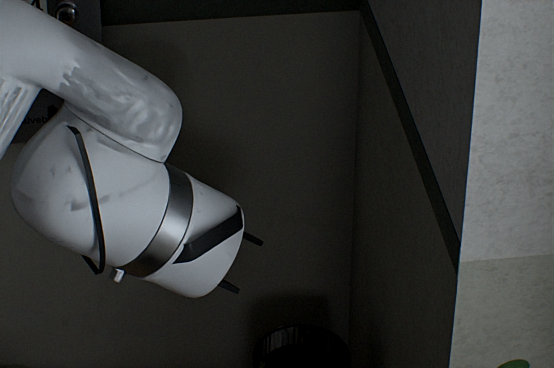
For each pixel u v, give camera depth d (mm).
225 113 1193
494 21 768
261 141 1213
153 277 938
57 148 880
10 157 1192
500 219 845
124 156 881
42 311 1288
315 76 1183
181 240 924
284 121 1204
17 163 902
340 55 1175
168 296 1294
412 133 974
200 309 1307
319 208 1259
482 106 798
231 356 1343
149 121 883
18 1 872
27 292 1274
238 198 1243
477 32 776
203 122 1196
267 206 1251
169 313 1306
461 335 893
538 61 786
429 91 912
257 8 1141
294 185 1242
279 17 1148
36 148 890
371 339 1210
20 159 900
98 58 871
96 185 879
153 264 925
